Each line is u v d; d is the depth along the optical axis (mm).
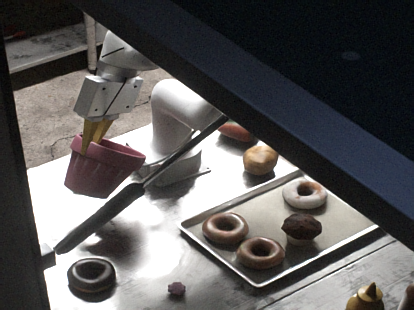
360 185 547
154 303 1756
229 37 654
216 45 640
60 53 3584
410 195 539
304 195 1997
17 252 1103
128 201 958
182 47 636
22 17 3778
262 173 2017
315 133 576
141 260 1841
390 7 695
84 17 3526
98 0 679
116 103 1751
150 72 3785
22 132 3460
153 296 1770
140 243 1878
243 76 615
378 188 542
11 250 1093
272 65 632
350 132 578
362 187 546
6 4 3810
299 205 1945
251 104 594
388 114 600
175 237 1894
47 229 1901
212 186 2018
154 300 1762
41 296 1202
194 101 1829
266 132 596
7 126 939
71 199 1973
